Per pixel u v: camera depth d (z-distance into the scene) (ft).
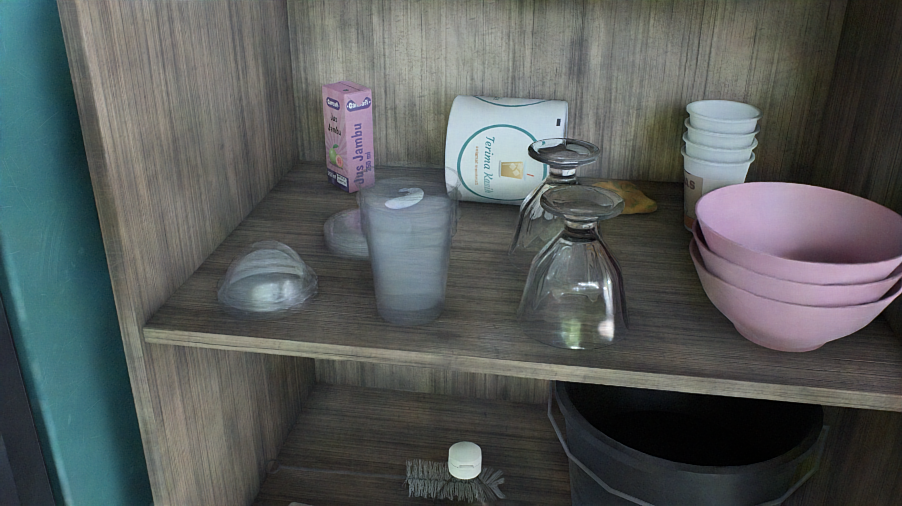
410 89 3.596
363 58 3.568
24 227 2.231
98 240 2.587
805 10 3.217
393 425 4.032
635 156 3.570
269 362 3.633
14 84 2.149
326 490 3.628
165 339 2.508
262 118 3.342
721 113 3.082
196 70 2.736
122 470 2.836
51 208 2.341
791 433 3.006
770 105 3.392
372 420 4.066
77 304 2.501
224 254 2.943
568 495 3.607
